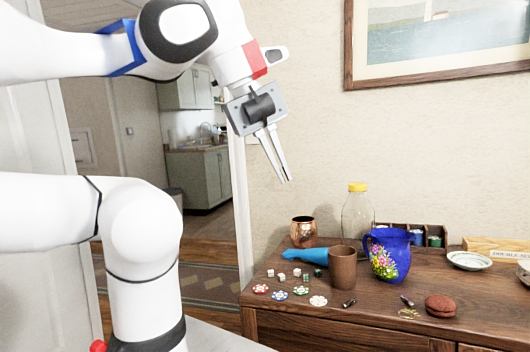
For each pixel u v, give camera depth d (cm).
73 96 376.8
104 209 47.5
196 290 248.2
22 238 44.0
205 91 487.5
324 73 108.6
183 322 58.7
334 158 113.0
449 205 104.0
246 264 131.8
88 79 365.2
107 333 207.0
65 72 50.6
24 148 141.5
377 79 101.8
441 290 79.4
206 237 362.5
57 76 49.8
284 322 79.0
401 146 105.1
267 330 82.0
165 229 45.3
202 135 540.4
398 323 69.7
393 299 76.4
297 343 79.8
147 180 418.0
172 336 55.7
